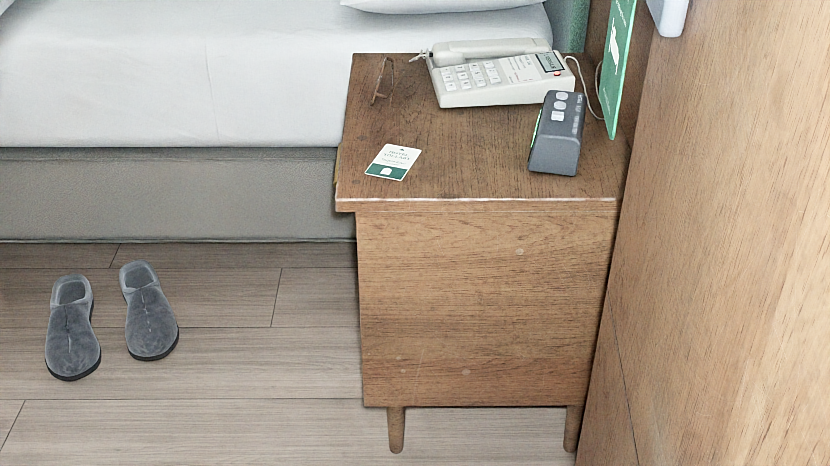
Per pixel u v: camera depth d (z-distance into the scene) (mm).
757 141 416
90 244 1907
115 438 1449
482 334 1226
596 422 846
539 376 1278
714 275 475
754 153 419
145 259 1863
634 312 688
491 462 1411
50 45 1503
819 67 346
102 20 1554
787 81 380
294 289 1781
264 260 1863
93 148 1651
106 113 1572
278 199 1689
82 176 1652
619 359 740
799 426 348
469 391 1296
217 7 1610
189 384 1554
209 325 1686
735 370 432
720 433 451
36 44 1503
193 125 1589
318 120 1586
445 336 1228
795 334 357
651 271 634
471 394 1300
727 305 450
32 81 1532
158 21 1553
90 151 1642
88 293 1681
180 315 1711
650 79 670
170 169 1645
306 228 1732
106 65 1515
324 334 1667
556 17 1601
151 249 1894
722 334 456
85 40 1506
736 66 454
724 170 466
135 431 1462
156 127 1590
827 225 331
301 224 1726
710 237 487
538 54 1337
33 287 1781
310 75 1531
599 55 1385
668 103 605
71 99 1554
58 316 1600
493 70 1300
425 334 1225
